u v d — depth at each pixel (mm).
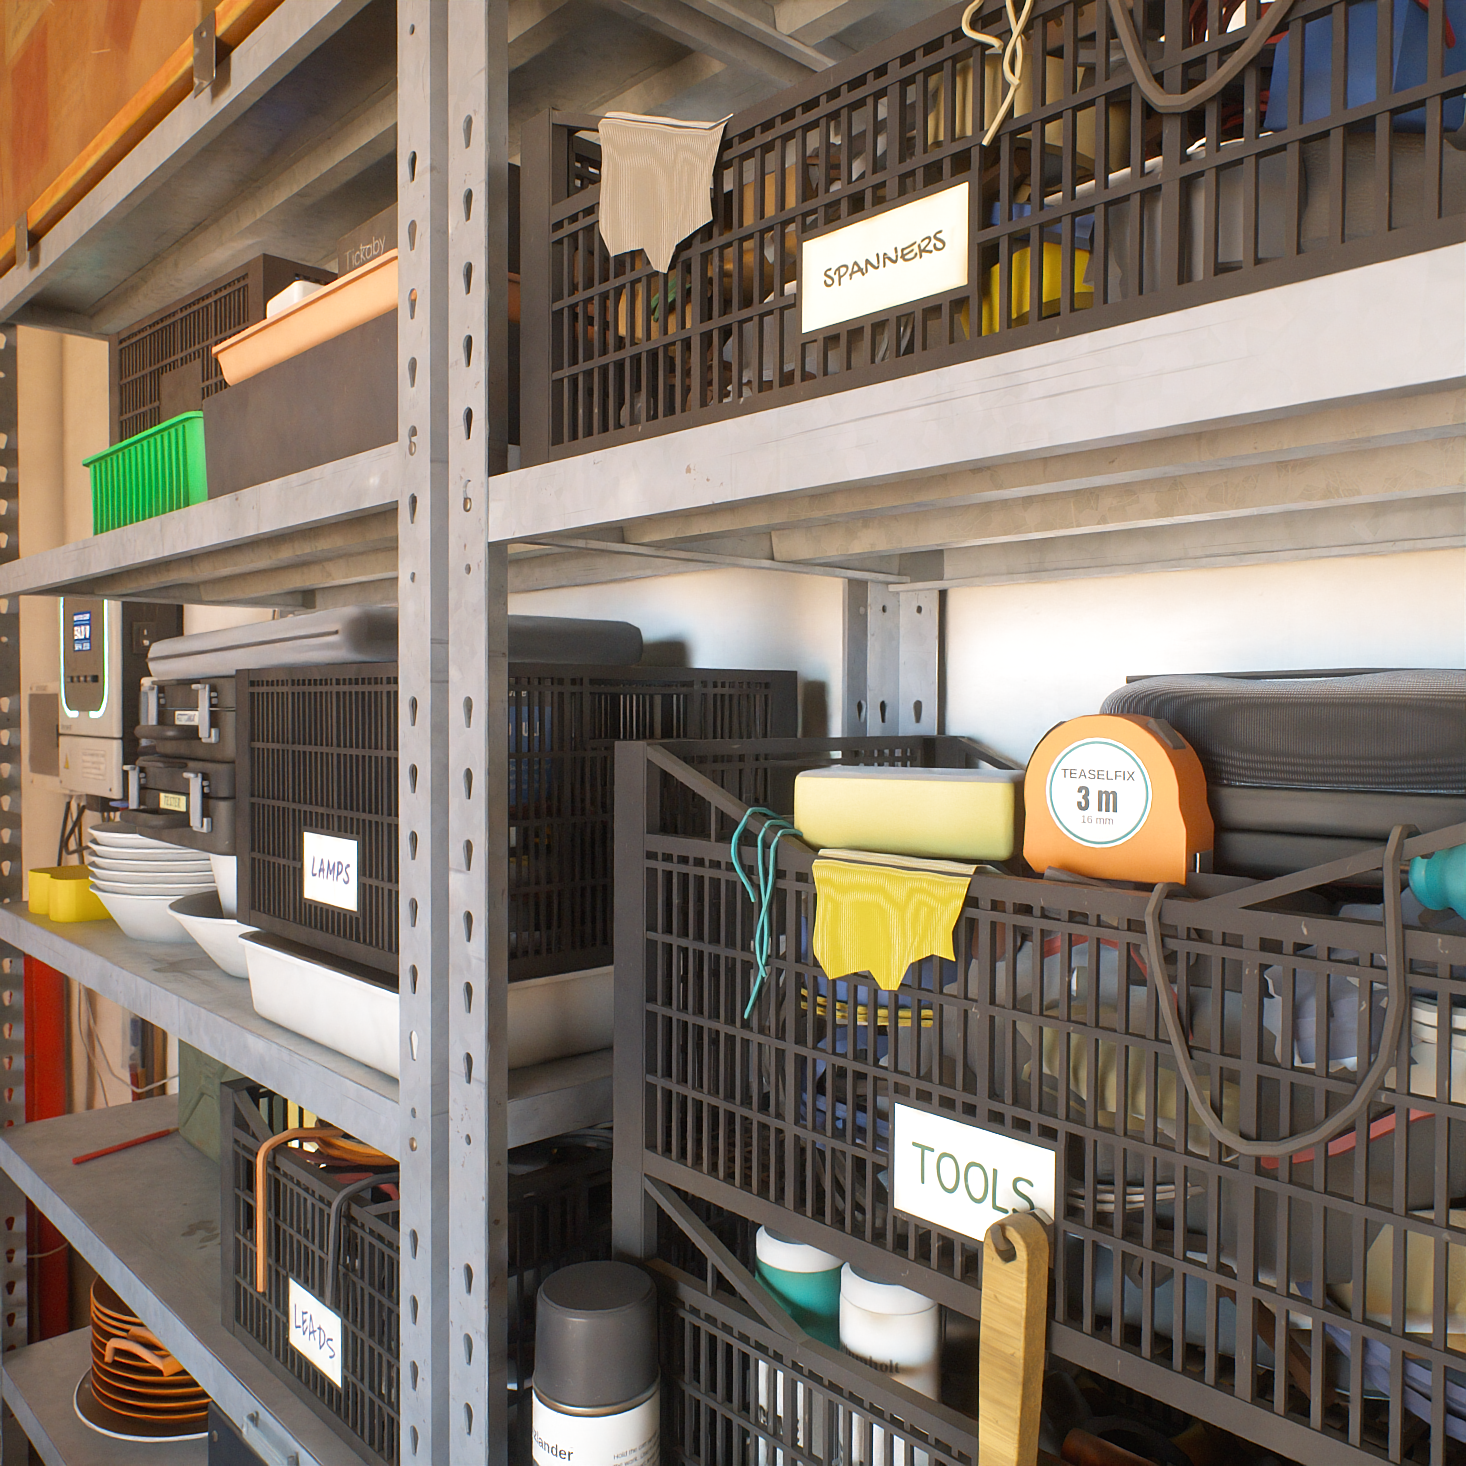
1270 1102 473
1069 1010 493
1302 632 734
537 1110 744
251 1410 891
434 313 684
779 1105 646
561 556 1240
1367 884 513
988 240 440
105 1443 1276
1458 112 396
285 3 817
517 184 782
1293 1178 459
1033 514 682
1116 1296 478
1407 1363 416
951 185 452
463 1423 672
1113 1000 533
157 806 1099
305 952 966
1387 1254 440
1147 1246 468
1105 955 569
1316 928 420
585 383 618
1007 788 580
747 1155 698
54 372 2549
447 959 698
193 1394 1296
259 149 1038
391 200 1143
